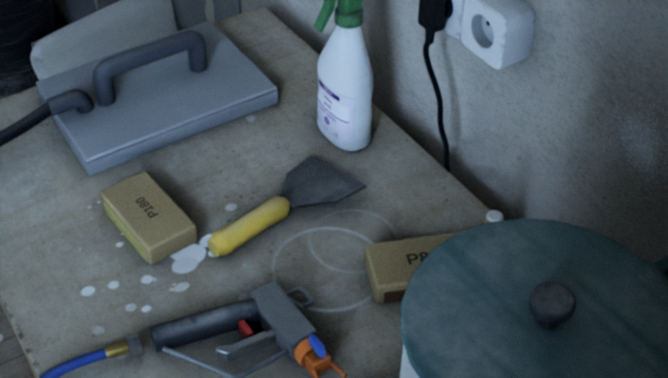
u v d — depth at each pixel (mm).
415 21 1221
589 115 995
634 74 912
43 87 1268
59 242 1089
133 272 1057
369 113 1189
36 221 1114
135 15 1935
